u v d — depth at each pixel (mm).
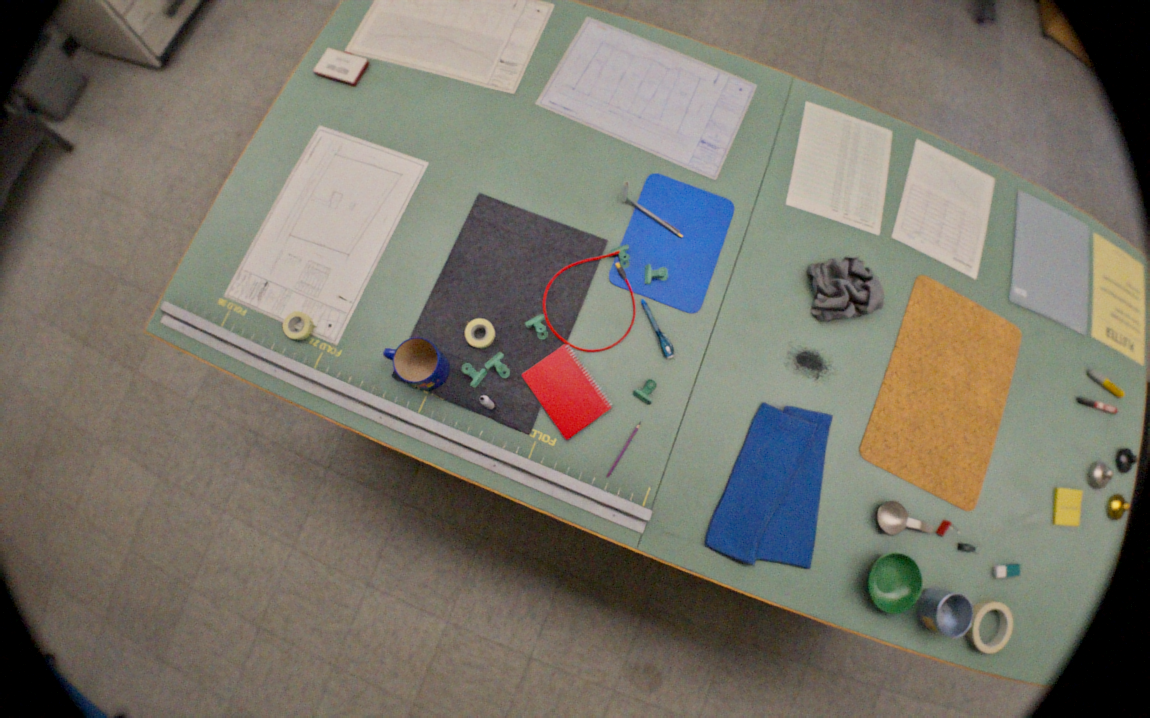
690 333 1025
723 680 1682
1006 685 1646
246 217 1081
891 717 1640
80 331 1950
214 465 1837
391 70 1162
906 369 1007
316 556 1770
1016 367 1010
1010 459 967
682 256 1058
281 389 999
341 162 1108
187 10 2159
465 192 1092
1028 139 2164
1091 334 1026
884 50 2256
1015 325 1030
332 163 1108
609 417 988
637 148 1116
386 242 1067
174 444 1853
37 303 1978
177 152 2130
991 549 928
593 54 1170
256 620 1718
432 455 972
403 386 1001
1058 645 877
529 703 1667
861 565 926
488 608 1737
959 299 1040
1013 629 891
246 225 1077
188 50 2258
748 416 989
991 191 1100
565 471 966
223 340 1017
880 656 1691
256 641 1702
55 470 1822
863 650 1697
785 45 2250
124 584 1733
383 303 1038
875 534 939
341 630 1716
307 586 1747
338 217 1079
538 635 1718
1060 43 2325
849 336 1024
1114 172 2144
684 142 1118
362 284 1045
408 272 1052
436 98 1144
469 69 1161
